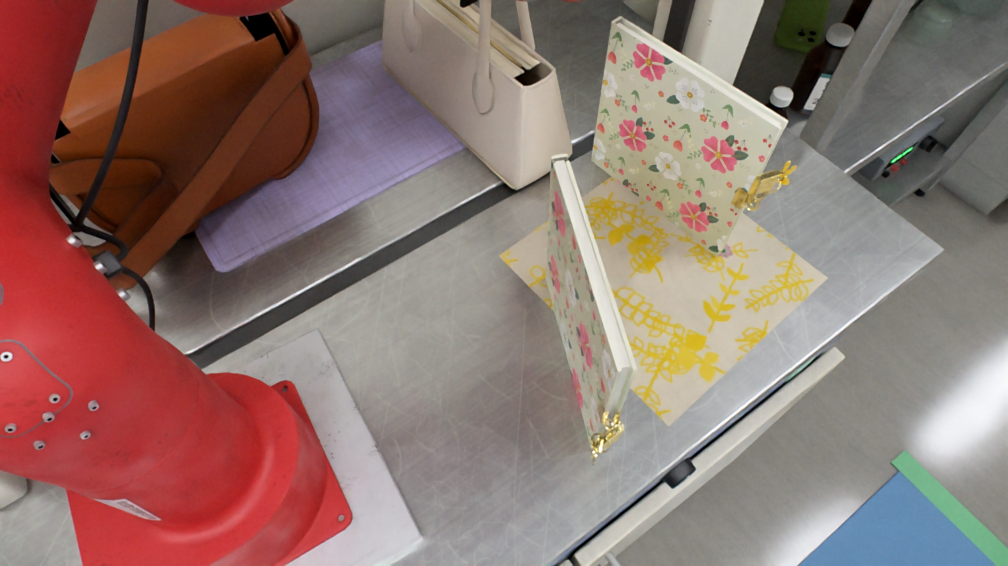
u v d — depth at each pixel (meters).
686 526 1.206
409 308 0.555
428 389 0.515
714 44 0.598
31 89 0.282
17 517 0.465
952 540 1.184
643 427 0.496
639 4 1.061
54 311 0.235
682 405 0.505
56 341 0.231
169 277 0.575
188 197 0.510
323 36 0.748
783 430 1.302
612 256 0.581
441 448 0.489
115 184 0.502
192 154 0.541
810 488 1.240
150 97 0.487
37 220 0.267
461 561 0.446
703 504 1.227
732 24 0.592
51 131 0.305
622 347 0.357
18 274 0.237
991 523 1.202
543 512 0.463
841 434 1.297
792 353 0.528
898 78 1.065
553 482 0.475
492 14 0.773
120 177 0.501
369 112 0.681
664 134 0.534
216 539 0.375
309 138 0.621
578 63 0.724
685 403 0.505
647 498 0.664
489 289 0.565
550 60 0.727
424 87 0.662
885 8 0.618
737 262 0.576
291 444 0.404
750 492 1.238
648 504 0.661
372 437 0.483
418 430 0.497
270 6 0.202
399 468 0.481
